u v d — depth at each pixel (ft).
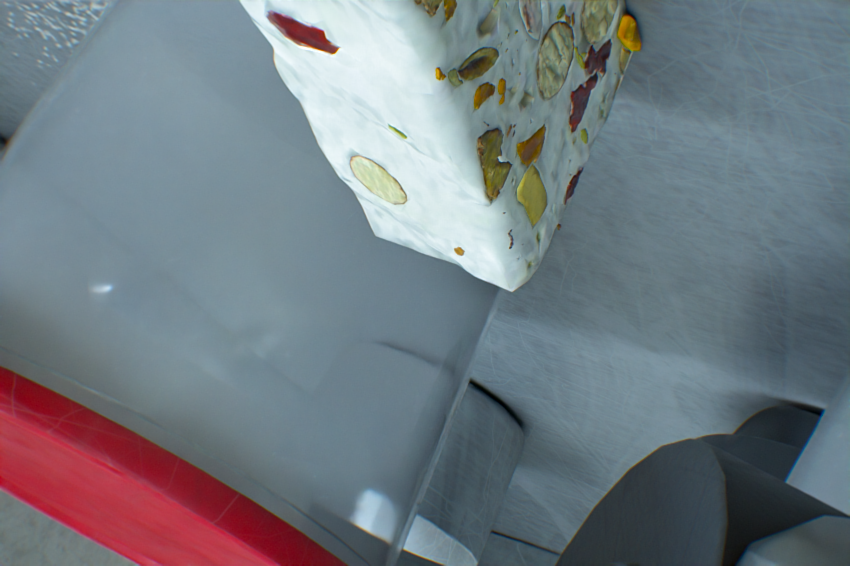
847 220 1.364
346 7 1.000
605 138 1.432
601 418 2.064
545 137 1.191
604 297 1.732
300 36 1.045
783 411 1.747
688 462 0.325
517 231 1.203
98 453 1.270
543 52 1.143
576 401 2.052
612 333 1.808
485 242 1.197
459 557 2.268
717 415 1.876
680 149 1.389
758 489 0.312
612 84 1.260
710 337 1.696
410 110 1.065
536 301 1.828
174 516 1.373
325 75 1.078
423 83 1.038
